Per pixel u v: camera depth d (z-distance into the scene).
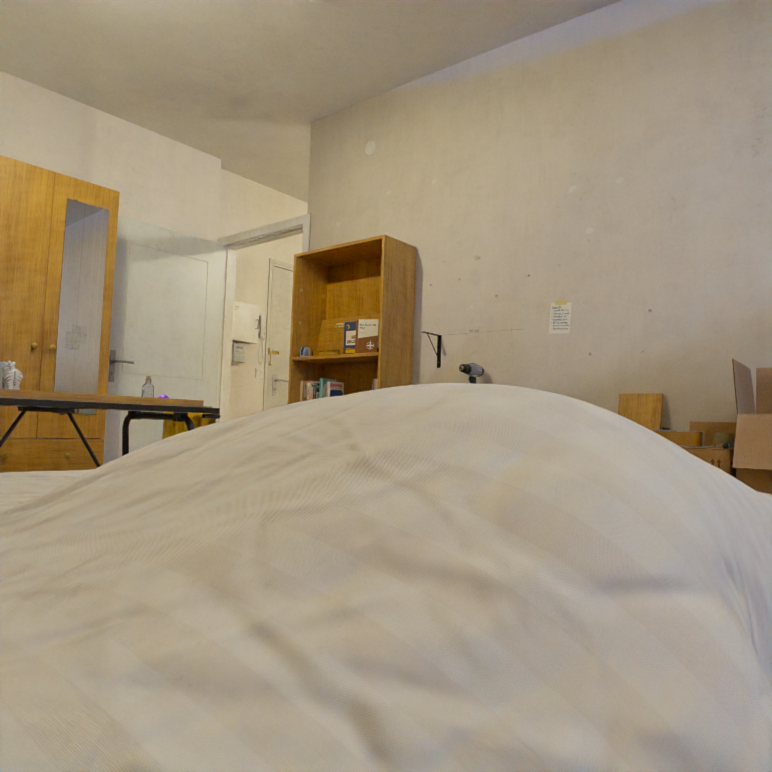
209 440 0.556
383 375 3.252
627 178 2.758
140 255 4.114
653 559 0.296
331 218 3.964
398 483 0.357
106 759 0.218
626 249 2.745
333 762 0.224
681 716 0.245
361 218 3.796
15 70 3.540
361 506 0.347
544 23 3.018
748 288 2.420
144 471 0.541
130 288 4.057
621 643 0.265
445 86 3.445
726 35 2.514
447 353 3.329
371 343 3.374
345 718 0.241
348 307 3.792
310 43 3.257
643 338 2.675
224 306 4.695
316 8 2.966
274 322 5.415
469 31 3.110
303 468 0.407
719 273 2.492
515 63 3.164
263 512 0.369
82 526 0.455
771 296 2.365
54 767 0.213
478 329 3.214
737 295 2.444
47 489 1.048
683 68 2.622
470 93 3.334
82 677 0.261
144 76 3.610
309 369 3.796
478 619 0.275
